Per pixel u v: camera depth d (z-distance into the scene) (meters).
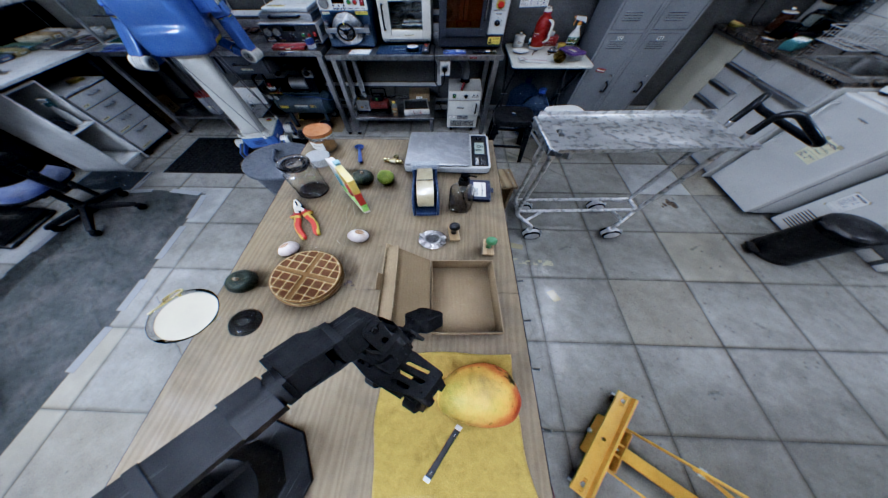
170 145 2.478
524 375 0.533
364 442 0.471
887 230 1.411
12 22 1.924
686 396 1.197
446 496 0.426
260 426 0.211
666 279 1.561
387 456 0.457
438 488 0.432
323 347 0.261
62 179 1.595
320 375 0.261
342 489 0.433
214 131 2.620
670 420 1.144
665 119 1.115
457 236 0.733
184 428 0.486
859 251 1.646
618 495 1.003
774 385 1.220
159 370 1.289
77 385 1.253
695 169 1.217
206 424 0.209
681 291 1.512
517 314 0.611
